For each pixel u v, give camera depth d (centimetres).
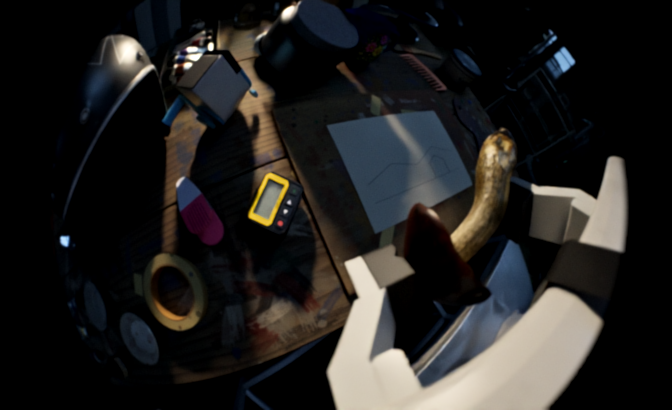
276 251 29.1
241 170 30.5
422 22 44.3
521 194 5.8
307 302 28.4
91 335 11.1
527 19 25.7
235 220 28.5
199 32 32.4
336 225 31.4
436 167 39.5
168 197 26.1
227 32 37.0
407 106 42.1
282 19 25.5
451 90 51.8
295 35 26.5
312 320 27.9
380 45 35.8
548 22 22.7
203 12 98.8
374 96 40.2
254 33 38.7
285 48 28.2
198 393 65.2
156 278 22.0
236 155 30.8
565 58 105.0
